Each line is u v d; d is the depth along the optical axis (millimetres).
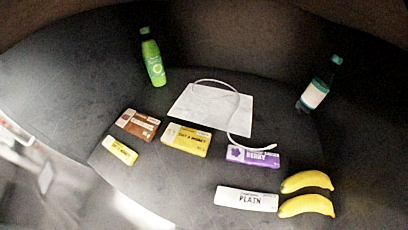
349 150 125
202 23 350
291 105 326
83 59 164
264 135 259
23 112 63
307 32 229
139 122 285
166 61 495
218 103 335
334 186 136
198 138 240
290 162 208
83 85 184
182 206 172
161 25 369
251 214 155
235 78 426
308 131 255
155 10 303
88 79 193
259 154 213
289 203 136
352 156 113
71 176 516
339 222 80
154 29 345
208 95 360
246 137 259
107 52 217
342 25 118
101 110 252
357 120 114
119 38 233
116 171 209
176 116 307
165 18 362
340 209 94
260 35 316
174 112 317
